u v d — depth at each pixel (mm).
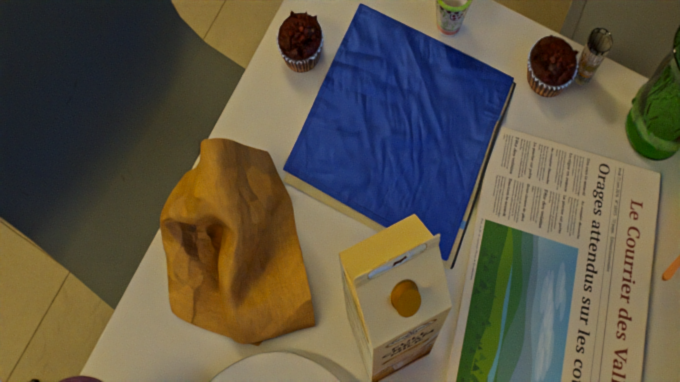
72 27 969
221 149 685
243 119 796
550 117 778
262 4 1731
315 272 731
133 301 730
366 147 773
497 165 752
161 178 1093
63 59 977
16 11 873
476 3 833
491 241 724
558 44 756
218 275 729
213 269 728
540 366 679
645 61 1009
